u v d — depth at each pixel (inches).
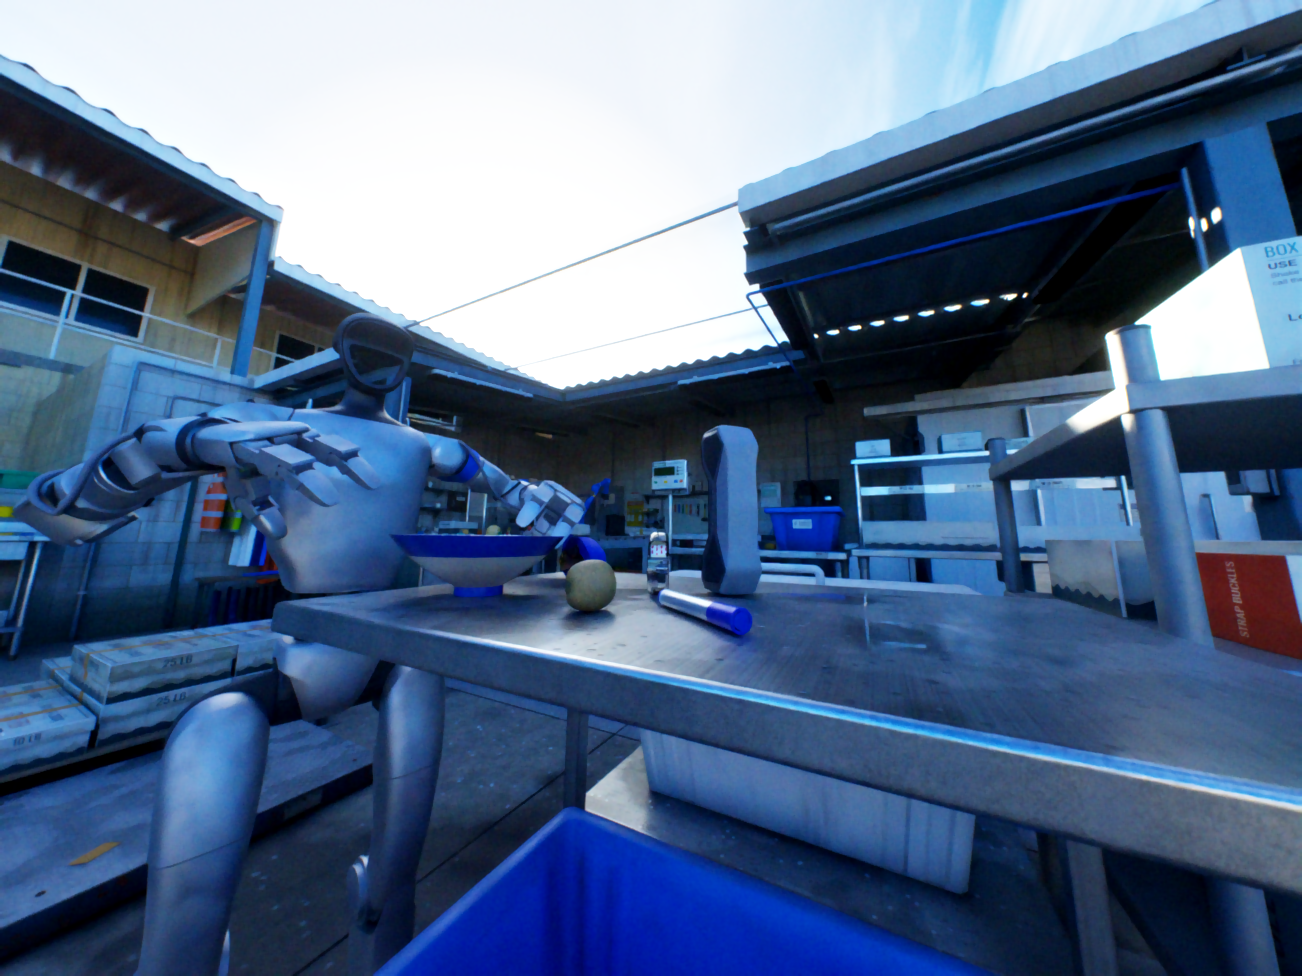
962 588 34.02
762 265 84.81
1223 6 51.01
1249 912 13.88
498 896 21.12
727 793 29.36
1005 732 5.97
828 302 130.77
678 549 99.00
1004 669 8.89
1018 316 128.99
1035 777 5.58
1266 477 48.72
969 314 144.35
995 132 62.84
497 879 21.45
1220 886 14.37
